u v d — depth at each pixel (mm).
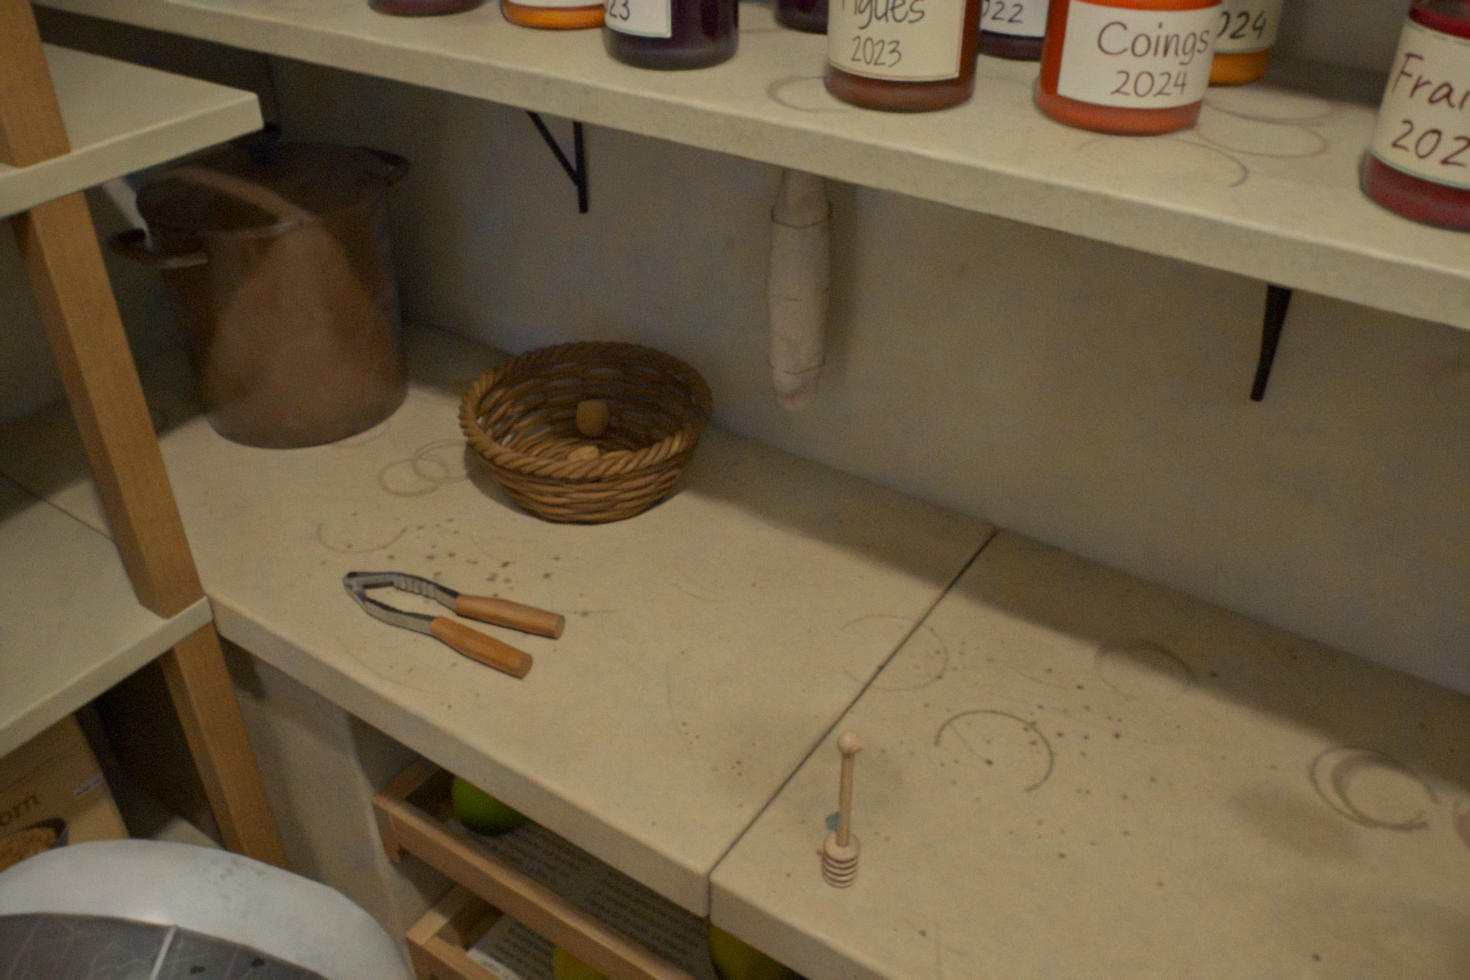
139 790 1196
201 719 916
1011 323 870
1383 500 776
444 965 1046
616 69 646
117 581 895
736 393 1052
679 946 899
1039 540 945
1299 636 847
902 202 873
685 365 1015
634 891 939
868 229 900
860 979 646
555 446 1037
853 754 625
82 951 156
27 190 679
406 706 793
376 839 995
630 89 618
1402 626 808
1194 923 654
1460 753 755
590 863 961
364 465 1024
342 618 862
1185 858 690
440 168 1128
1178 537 875
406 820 948
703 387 987
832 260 931
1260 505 827
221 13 771
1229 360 791
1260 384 776
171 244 942
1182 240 495
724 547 931
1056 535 934
